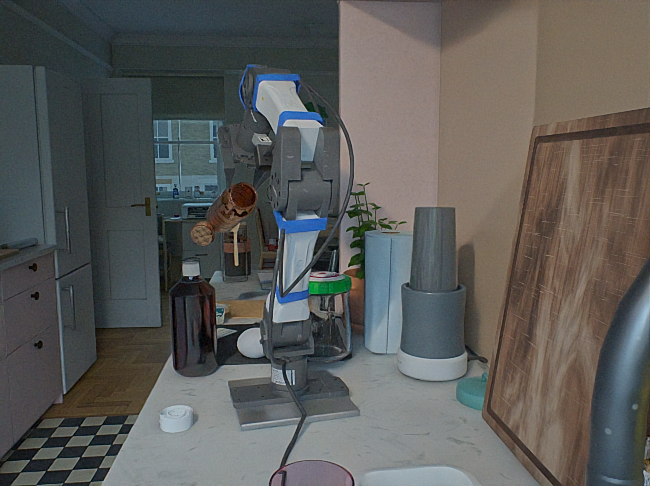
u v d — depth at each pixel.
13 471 2.456
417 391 1.019
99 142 4.470
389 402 0.971
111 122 4.470
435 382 1.061
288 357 0.949
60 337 3.166
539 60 0.914
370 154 1.451
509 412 0.804
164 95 6.673
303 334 0.966
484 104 1.149
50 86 3.056
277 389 0.954
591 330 0.636
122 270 4.623
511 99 1.022
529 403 0.752
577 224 0.692
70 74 5.181
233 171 1.110
